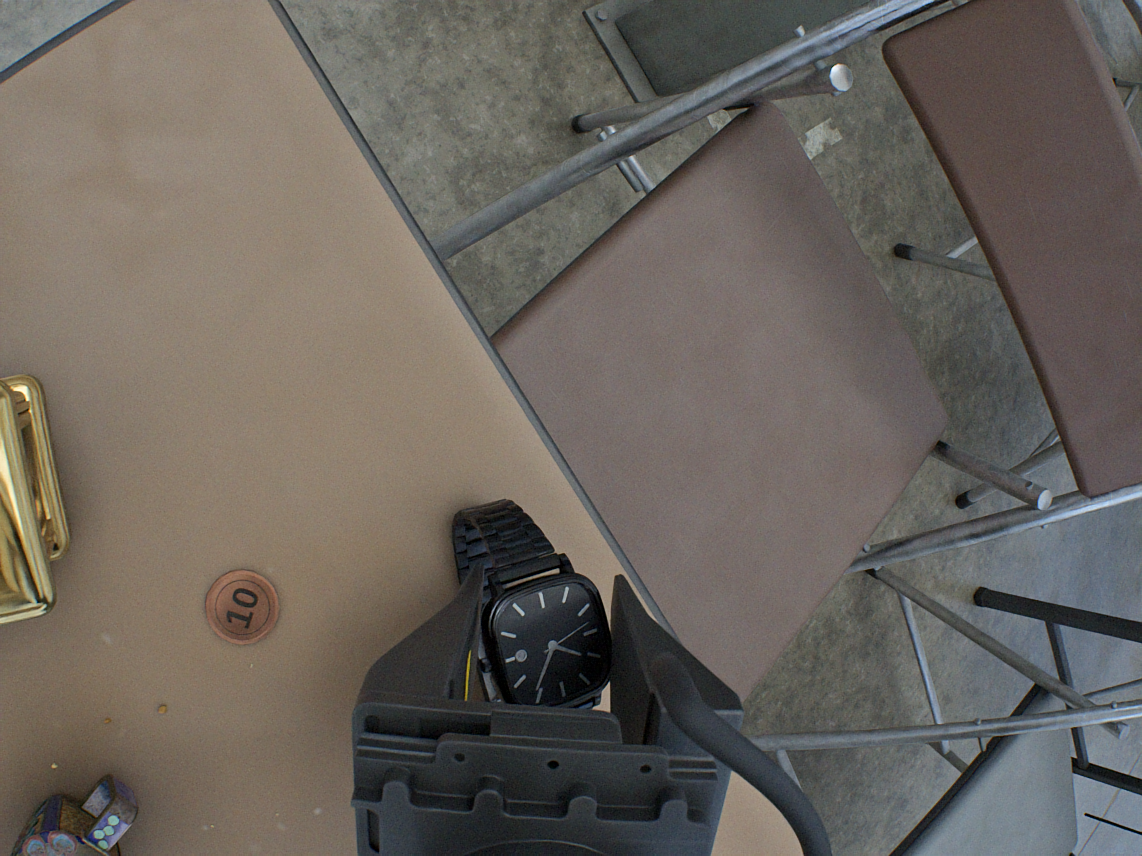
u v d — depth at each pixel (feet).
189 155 0.801
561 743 0.608
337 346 0.890
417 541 0.944
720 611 2.226
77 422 0.766
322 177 0.869
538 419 1.014
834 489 2.396
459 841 0.600
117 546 0.790
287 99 0.844
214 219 0.819
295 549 0.880
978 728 3.035
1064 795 3.335
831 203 2.341
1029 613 4.731
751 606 2.276
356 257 0.893
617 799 0.613
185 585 0.826
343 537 0.904
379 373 0.913
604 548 1.056
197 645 0.833
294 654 0.883
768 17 2.963
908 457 2.545
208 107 0.805
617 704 0.821
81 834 0.676
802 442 2.325
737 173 2.174
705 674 0.718
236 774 0.855
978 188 1.764
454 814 0.593
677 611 2.161
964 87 1.637
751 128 2.196
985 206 1.783
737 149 2.171
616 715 0.821
